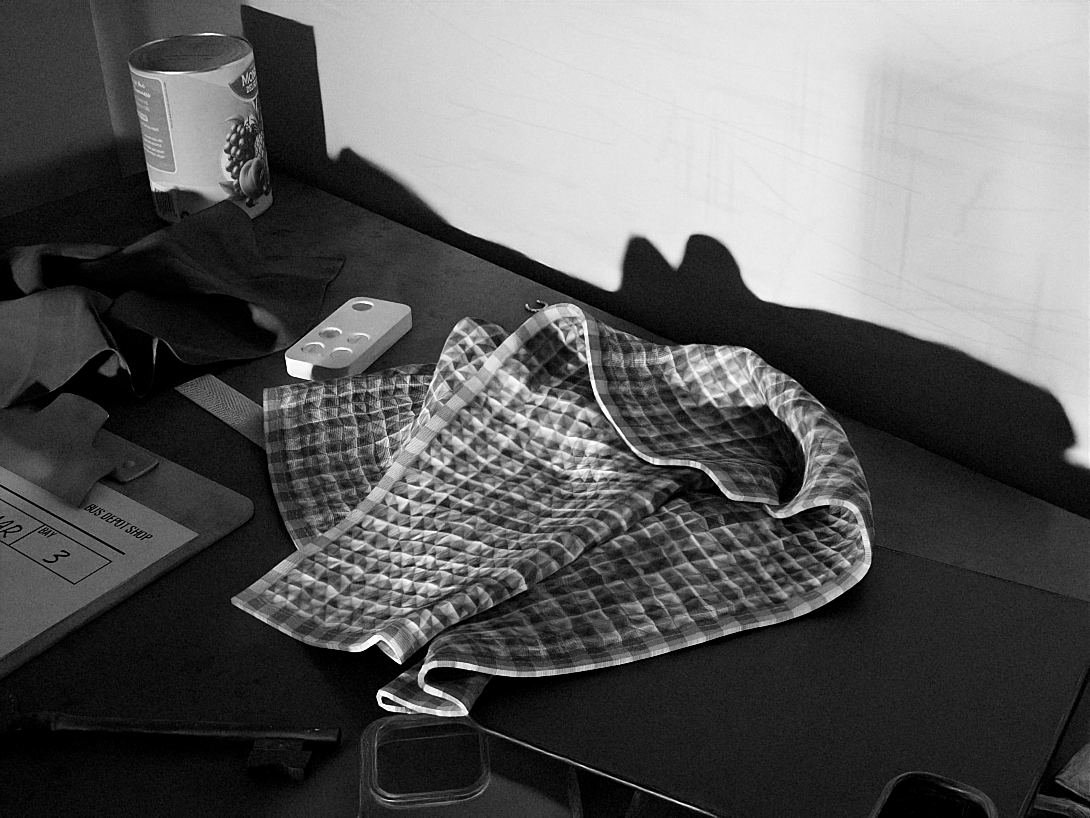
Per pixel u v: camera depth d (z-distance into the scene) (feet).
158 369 2.588
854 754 1.636
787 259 2.457
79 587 2.043
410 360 2.589
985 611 1.843
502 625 1.856
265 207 3.157
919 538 2.106
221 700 1.861
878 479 2.235
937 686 1.726
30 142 3.863
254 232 3.070
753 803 1.579
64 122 3.910
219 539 2.153
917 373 2.352
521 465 2.190
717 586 1.904
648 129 2.573
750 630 1.836
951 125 2.135
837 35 2.217
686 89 2.474
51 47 3.811
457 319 2.715
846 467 1.967
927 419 2.373
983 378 2.264
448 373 2.303
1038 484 2.266
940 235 2.221
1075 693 1.703
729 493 1.992
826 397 2.512
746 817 1.562
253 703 1.854
